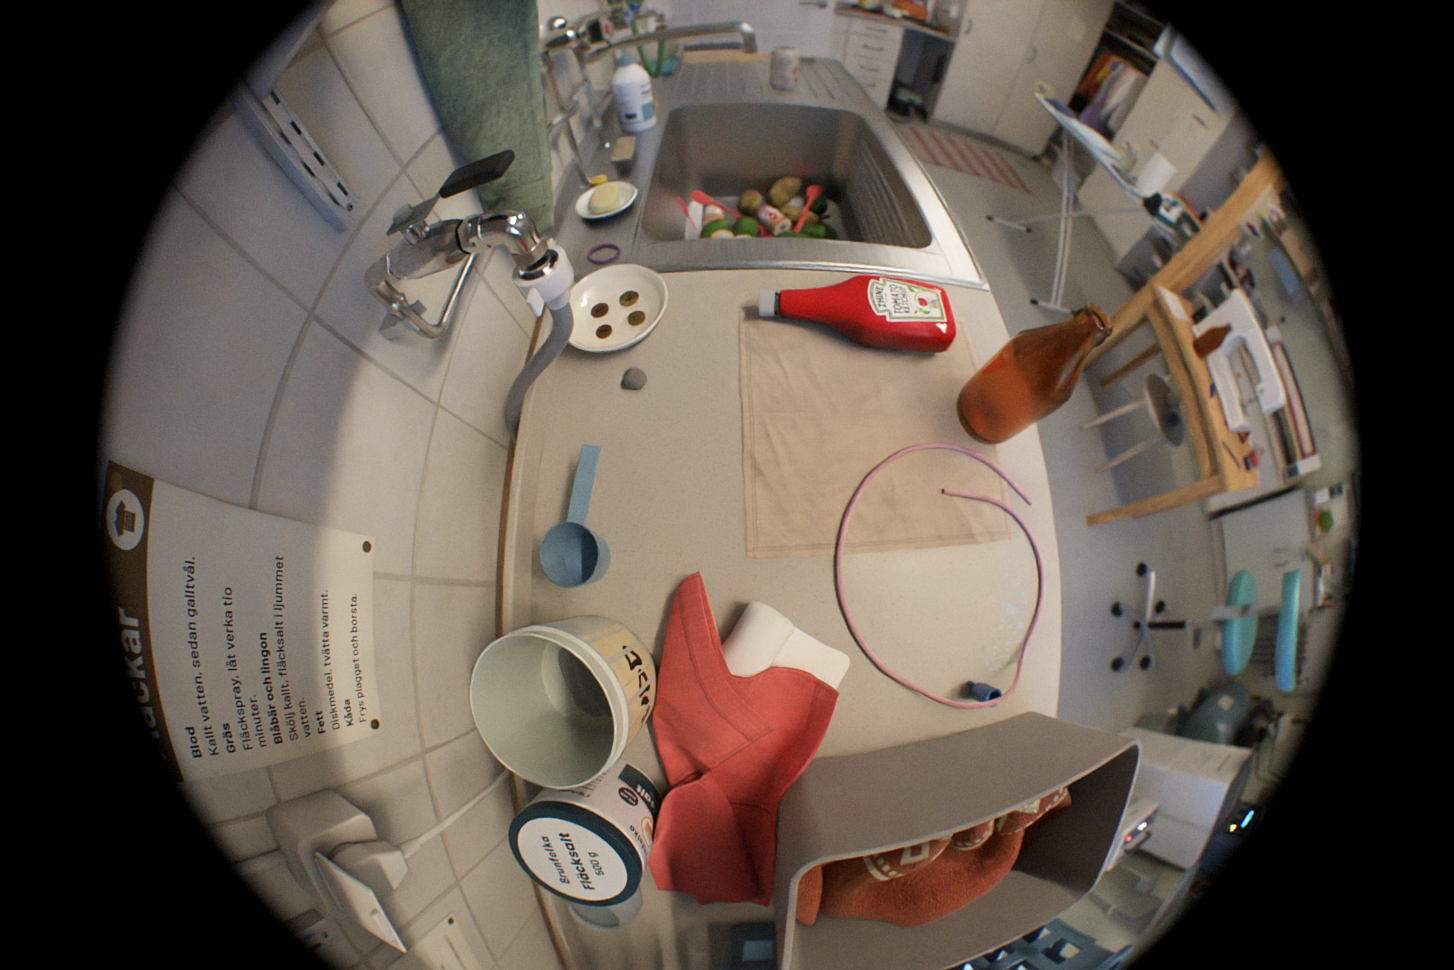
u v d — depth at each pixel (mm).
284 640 104
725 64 665
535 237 160
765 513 339
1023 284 1522
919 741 278
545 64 259
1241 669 351
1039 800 169
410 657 217
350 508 178
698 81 625
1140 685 951
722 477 350
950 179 1776
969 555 323
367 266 168
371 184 142
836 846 146
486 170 110
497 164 110
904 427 358
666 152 569
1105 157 710
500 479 383
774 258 420
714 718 253
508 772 247
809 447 354
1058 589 307
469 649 297
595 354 389
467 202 262
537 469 351
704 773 262
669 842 252
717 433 361
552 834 173
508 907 193
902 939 136
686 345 388
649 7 537
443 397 283
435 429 274
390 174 156
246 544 89
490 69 159
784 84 573
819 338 386
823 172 735
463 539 312
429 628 247
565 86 371
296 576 124
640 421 367
